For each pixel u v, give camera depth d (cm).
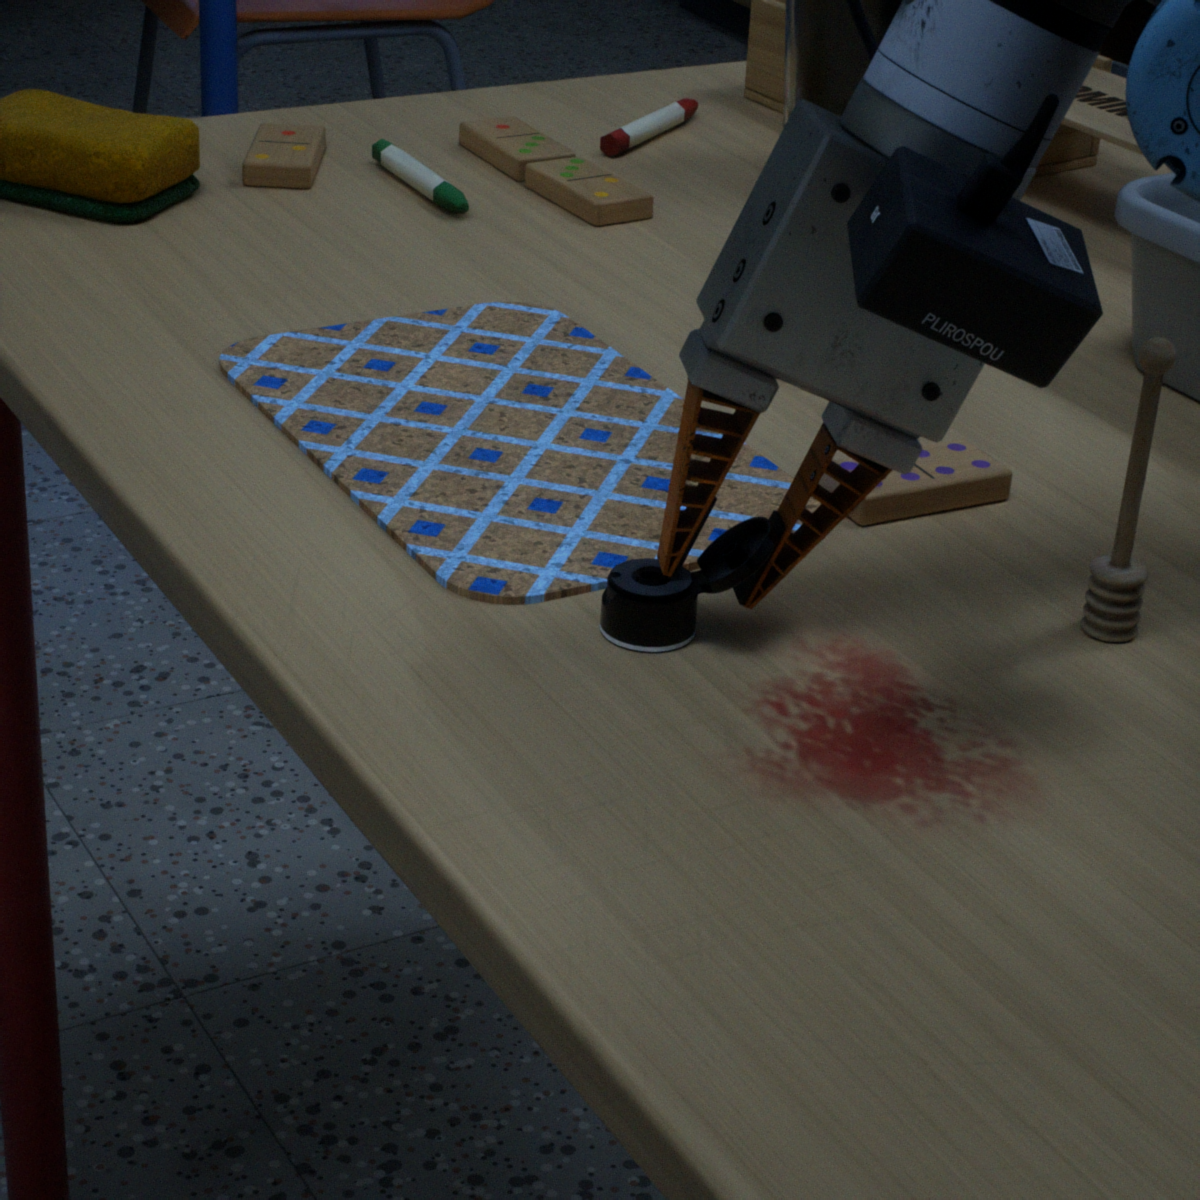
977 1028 66.6
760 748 78.9
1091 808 76.8
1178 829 76.0
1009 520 95.0
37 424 101.0
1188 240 102.7
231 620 84.7
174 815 202.3
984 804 76.7
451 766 76.9
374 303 111.6
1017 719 81.4
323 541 90.2
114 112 123.1
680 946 69.1
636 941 69.2
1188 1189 61.2
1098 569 85.9
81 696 218.3
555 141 130.2
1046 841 75.0
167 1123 168.5
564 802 75.4
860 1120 62.9
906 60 76.9
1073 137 133.9
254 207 122.3
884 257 70.7
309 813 203.6
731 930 70.0
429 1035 178.6
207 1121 168.9
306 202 123.4
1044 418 104.1
